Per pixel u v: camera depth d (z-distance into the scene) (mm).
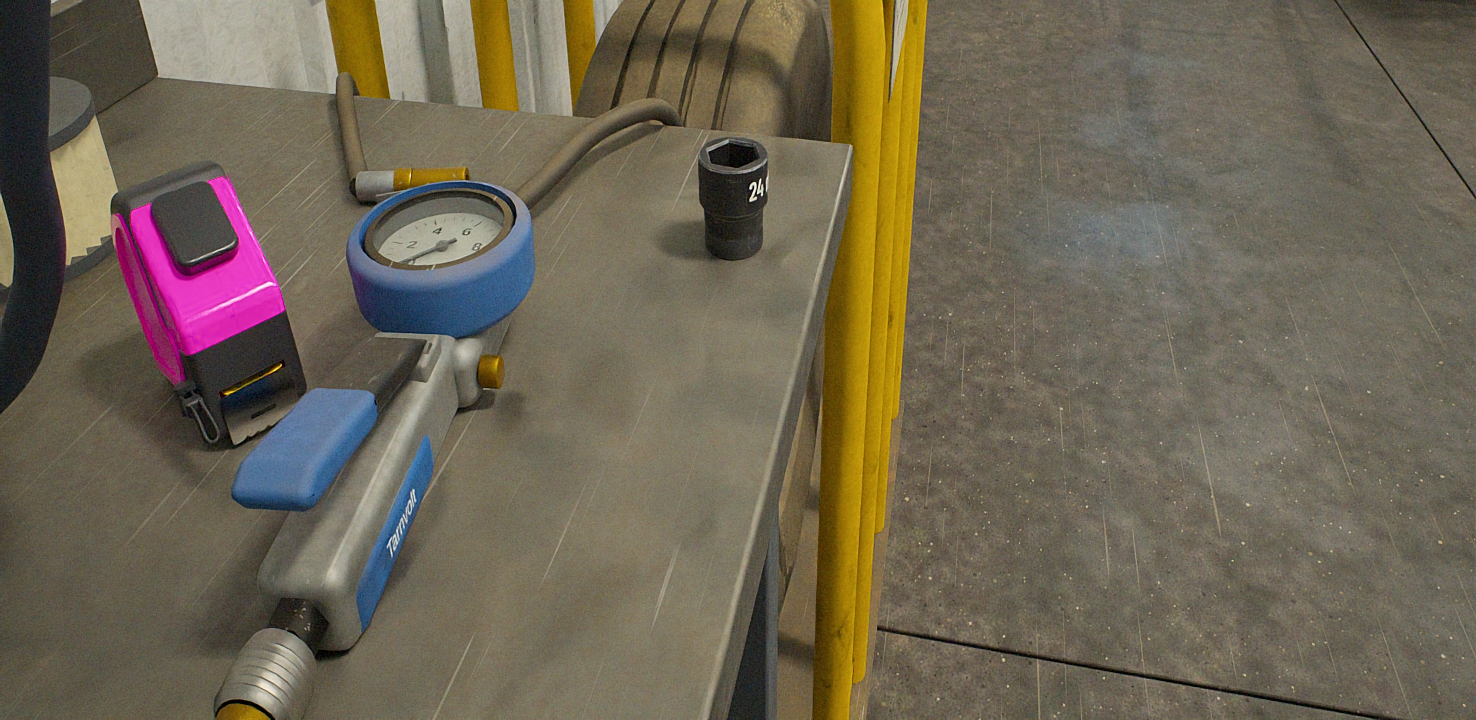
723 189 512
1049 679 1491
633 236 552
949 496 1776
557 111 1627
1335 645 1533
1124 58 3265
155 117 669
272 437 329
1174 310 2201
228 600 363
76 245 523
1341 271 2318
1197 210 2528
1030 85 3100
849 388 936
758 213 528
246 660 308
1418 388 1998
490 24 1145
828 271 555
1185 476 1812
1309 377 2025
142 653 345
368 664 342
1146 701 1461
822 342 1691
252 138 645
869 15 786
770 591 729
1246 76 3160
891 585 1626
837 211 576
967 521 1731
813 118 1418
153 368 465
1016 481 1804
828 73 1433
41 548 381
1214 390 1994
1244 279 2293
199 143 640
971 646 1544
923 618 1577
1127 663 1511
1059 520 1732
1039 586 1624
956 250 2384
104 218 538
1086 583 1628
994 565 1657
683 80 1122
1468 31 3461
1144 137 2834
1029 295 2244
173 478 410
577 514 395
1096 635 1550
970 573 1645
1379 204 2553
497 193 474
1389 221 2489
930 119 2918
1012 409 1952
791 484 1549
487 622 356
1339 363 2059
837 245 589
